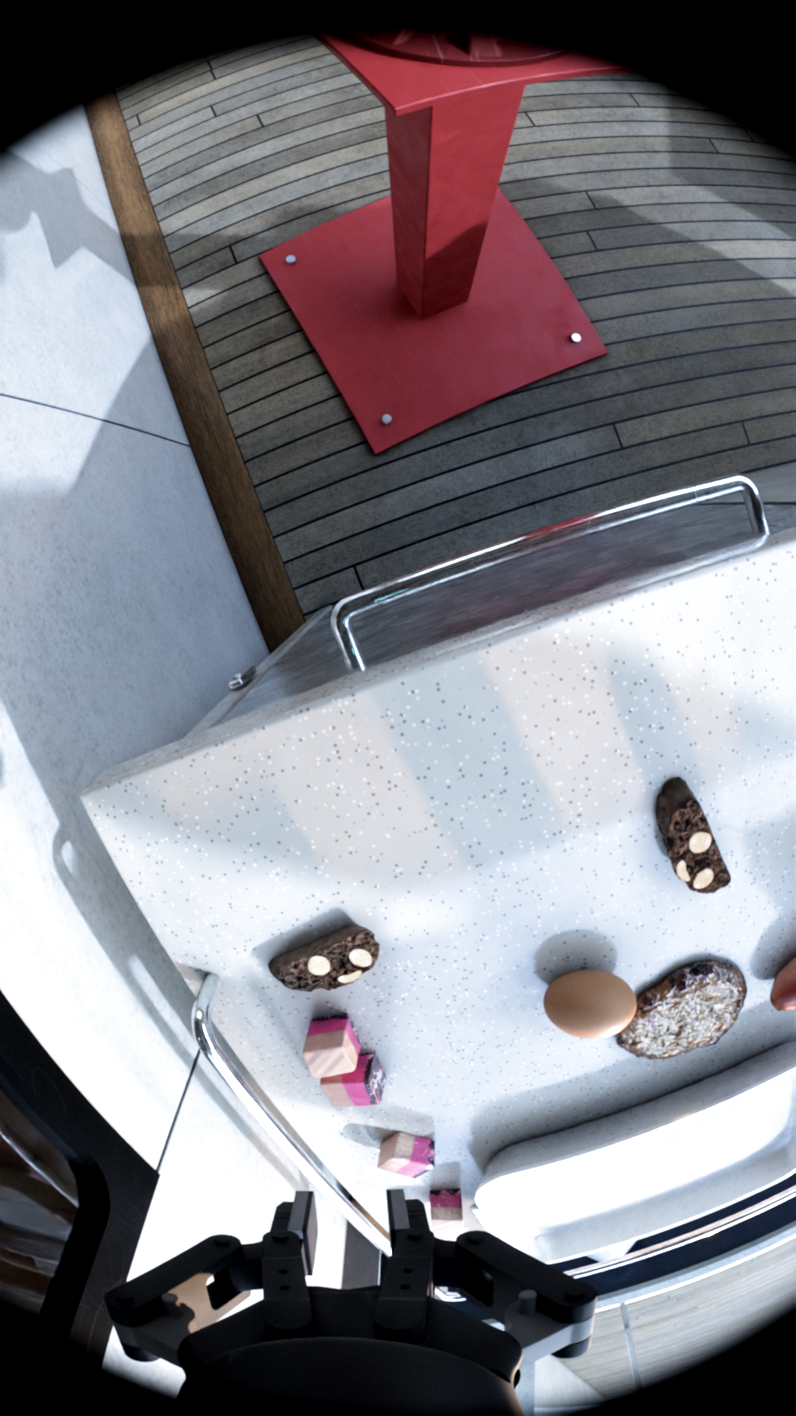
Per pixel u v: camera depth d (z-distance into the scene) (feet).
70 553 1.923
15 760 1.392
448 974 1.178
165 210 3.015
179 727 2.420
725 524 1.671
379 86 0.831
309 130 2.808
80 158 2.454
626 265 3.119
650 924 1.140
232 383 3.466
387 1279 0.394
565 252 3.120
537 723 1.022
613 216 2.991
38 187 1.887
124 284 3.003
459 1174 1.410
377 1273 2.000
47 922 1.309
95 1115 1.141
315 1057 1.120
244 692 1.853
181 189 2.958
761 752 1.028
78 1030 1.250
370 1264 1.994
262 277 3.229
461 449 3.585
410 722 1.026
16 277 1.716
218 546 3.613
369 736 1.035
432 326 3.304
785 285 3.026
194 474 3.532
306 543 3.782
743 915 1.136
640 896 1.120
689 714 1.010
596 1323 4.910
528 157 2.860
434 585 1.457
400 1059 1.257
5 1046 0.988
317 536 3.768
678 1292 4.669
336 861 1.106
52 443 1.921
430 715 1.022
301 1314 0.325
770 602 0.945
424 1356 0.234
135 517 2.539
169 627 2.604
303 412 3.529
